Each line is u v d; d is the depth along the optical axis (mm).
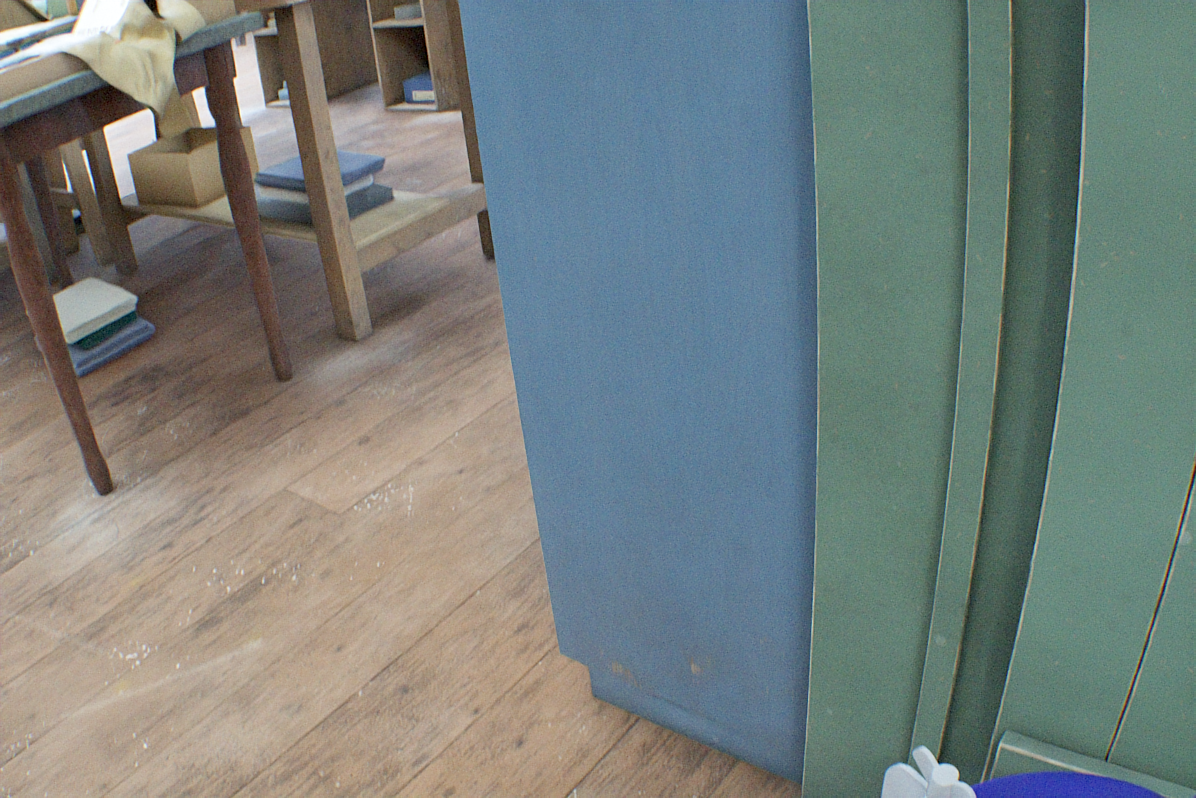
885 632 896
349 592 1525
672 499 1028
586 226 926
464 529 1637
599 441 1053
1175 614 661
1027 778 649
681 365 937
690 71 783
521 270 1003
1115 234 574
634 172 865
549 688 1318
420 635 1429
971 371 712
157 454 1941
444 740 1252
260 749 1252
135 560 1637
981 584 806
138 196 2768
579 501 1118
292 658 1404
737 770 1165
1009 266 667
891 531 840
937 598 826
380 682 1352
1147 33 501
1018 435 723
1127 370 610
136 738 1272
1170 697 693
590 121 866
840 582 902
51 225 2651
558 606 1238
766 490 946
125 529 1721
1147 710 712
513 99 905
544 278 990
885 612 886
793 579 979
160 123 1635
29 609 1534
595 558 1149
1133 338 597
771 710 1092
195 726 1291
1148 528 648
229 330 2423
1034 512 744
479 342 2207
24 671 1399
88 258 3111
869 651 920
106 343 2355
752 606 1032
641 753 1206
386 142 3778
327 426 1966
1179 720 695
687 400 953
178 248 3036
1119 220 568
